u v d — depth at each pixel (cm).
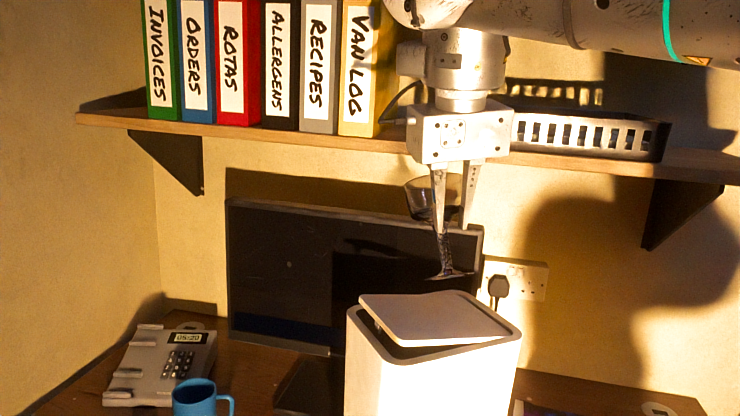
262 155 123.0
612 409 108.4
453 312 73.5
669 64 98.4
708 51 24.5
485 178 112.3
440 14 35.8
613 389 115.6
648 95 100.6
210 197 129.4
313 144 87.7
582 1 27.7
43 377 103.2
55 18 96.2
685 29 24.3
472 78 52.2
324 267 99.0
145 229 130.7
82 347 113.2
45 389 104.1
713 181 75.1
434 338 63.4
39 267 99.1
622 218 108.0
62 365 107.9
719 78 97.1
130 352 109.5
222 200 128.9
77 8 101.0
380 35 83.0
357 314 73.9
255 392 106.8
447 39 51.2
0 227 89.8
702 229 105.0
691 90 98.7
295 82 87.5
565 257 113.0
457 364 64.0
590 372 118.8
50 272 101.9
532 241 113.7
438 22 36.9
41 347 101.9
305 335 104.1
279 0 83.4
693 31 24.1
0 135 87.8
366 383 66.9
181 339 113.6
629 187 106.0
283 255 100.3
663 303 110.8
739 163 82.2
